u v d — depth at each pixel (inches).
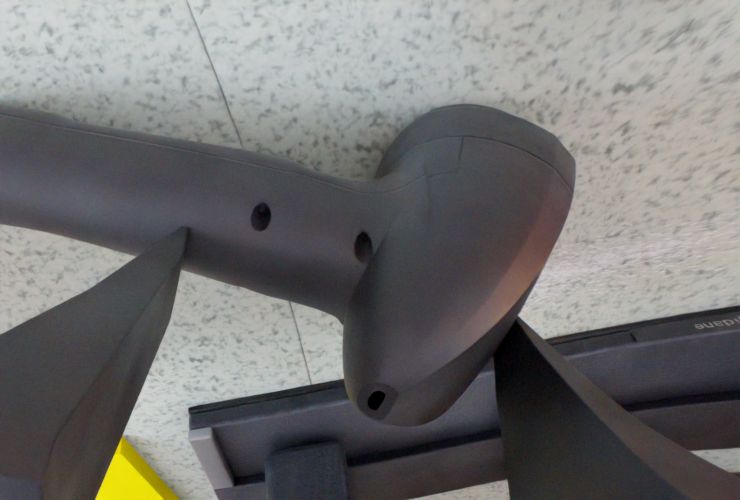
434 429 9.49
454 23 5.09
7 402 3.05
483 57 5.30
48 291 8.43
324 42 5.46
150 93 6.14
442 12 5.03
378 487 10.55
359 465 10.07
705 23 5.04
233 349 9.05
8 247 7.89
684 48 5.17
